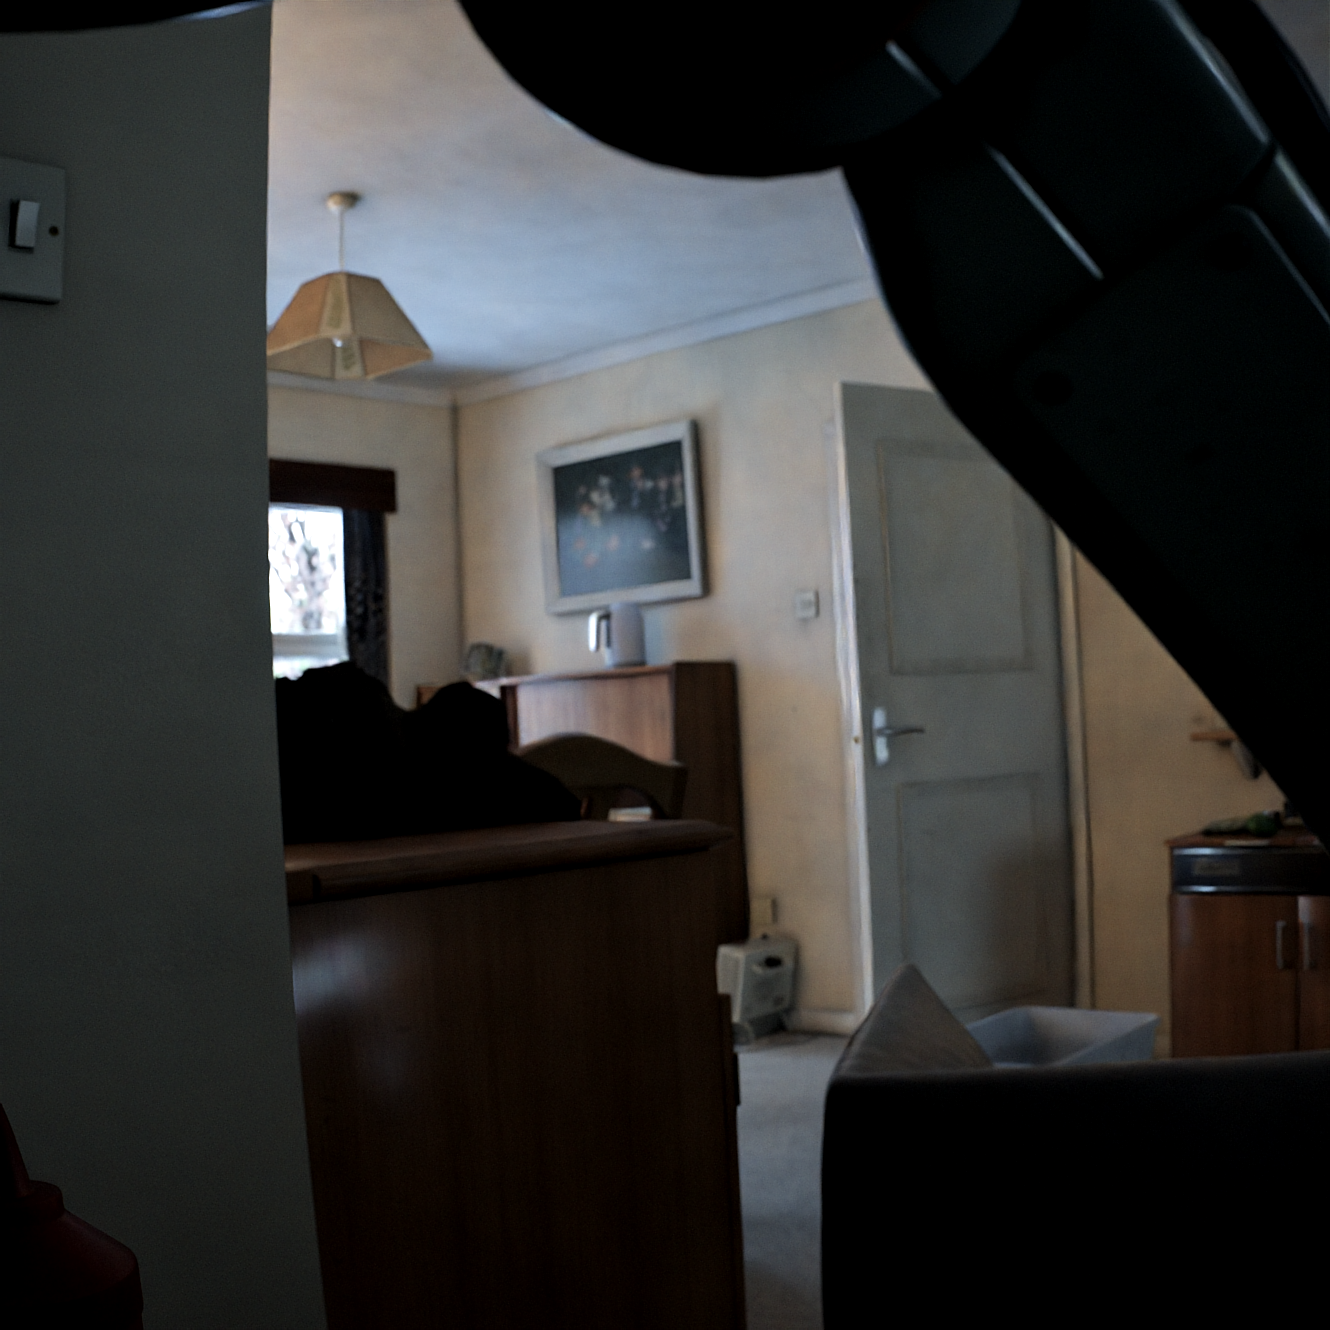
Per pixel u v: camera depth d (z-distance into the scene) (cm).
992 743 445.7
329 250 433.7
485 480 626.7
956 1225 137.0
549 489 596.9
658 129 15.7
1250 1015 374.1
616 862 128.8
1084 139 16.3
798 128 15.6
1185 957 386.1
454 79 320.3
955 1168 137.4
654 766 206.0
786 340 524.8
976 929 440.7
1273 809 417.1
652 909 131.7
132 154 87.9
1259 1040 372.4
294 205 392.2
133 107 87.8
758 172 16.5
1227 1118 132.1
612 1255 125.9
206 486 92.0
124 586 87.5
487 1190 116.1
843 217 433.0
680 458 553.7
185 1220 87.9
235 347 93.8
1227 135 16.2
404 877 110.2
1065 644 458.4
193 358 91.4
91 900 84.9
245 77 94.2
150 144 88.9
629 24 14.6
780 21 14.5
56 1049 82.4
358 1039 107.9
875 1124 139.5
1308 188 16.8
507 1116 118.1
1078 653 456.1
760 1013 517.7
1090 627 454.0
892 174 16.7
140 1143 86.1
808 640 522.8
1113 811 450.5
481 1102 116.2
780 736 531.7
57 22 15.8
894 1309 138.3
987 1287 136.2
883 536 428.5
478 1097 116.0
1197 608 20.1
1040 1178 135.5
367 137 349.6
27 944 81.6
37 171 82.0
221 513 92.8
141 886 87.5
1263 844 368.1
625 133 15.9
